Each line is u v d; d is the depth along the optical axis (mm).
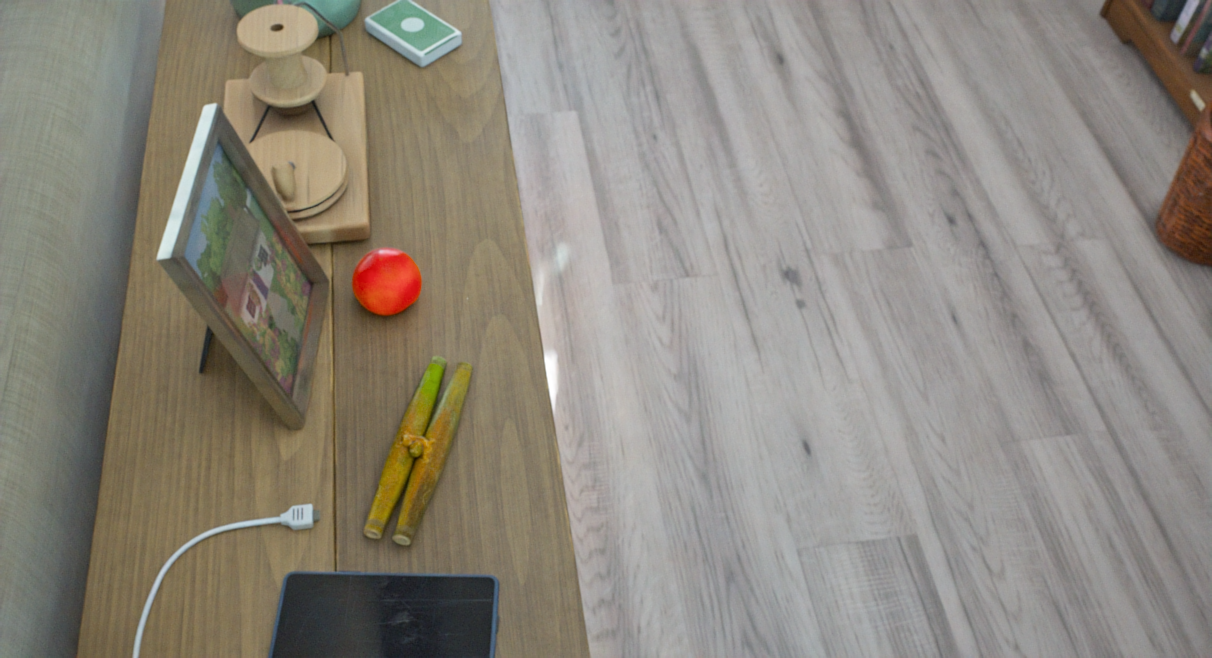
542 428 919
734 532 1766
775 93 2430
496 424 920
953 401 1942
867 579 1726
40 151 990
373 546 847
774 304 2060
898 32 2584
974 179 2291
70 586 881
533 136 2310
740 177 2263
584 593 1690
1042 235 2201
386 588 817
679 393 1926
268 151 1039
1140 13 2518
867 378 1965
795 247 2151
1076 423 1926
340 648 787
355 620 800
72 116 1041
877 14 2623
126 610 807
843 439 1883
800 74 2474
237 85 1123
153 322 968
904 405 1932
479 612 808
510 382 946
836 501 1809
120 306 1087
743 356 1982
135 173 1184
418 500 851
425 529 858
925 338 2026
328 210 1023
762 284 2088
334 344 964
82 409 943
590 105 2377
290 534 850
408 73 1188
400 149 1115
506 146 1125
